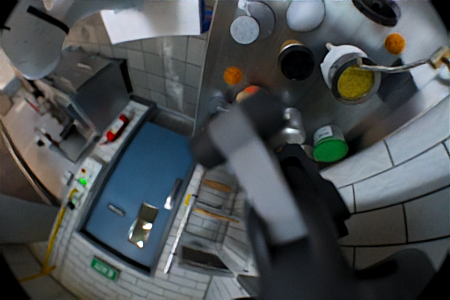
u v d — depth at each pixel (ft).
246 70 1.063
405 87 0.518
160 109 6.606
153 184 4.828
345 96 0.610
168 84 5.184
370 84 0.473
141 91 5.946
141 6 0.858
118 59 4.477
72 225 2.766
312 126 1.313
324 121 1.202
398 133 0.688
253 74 1.075
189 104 5.880
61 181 3.259
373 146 0.960
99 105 4.075
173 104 6.166
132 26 1.069
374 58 0.548
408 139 0.575
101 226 3.391
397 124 0.680
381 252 0.473
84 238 2.746
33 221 1.517
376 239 0.577
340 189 1.230
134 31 1.124
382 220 0.609
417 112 0.476
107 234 3.339
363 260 0.577
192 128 6.541
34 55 0.246
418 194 0.383
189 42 3.508
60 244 2.172
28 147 2.930
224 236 4.346
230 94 1.328
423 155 0.412
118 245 3.295
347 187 1.144
